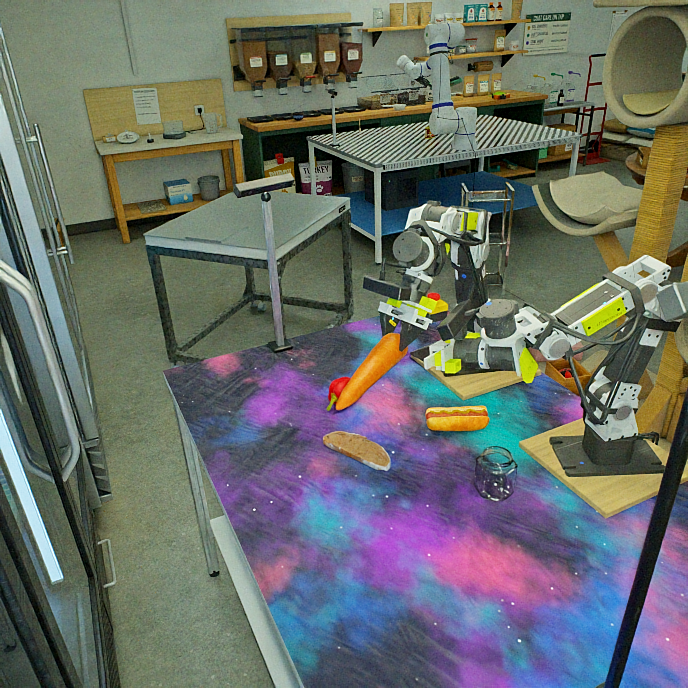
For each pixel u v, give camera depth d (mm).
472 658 960
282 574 1117
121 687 1810
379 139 5101
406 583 1089
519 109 6801
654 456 1324
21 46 4893
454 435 1457
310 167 5450
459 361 1153
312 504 1273
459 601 1052
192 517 2412
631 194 2579
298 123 5450
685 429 628
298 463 1390
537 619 1015
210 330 3649
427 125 5602
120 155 5069
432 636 996
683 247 4170
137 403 3141
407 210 5130
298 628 1018
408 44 6194
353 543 1175
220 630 1964
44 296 1898
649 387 2894
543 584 1076
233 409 1590
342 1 5754
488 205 5164
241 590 1819
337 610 1046
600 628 996
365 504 1266
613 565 1106
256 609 1759
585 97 7039
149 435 2896
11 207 1767
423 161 4419
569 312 1151
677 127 2245
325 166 6003
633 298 1103
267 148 6040
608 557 1122
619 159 7343
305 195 3561
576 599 1046
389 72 6237
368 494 1292
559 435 1417
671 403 2552
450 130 4525
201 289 4413
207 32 5398
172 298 4293
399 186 5095
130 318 4034
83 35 5032
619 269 1159
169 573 2174
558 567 1107
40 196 2344
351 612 1041
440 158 4467
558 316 1158
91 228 5691
